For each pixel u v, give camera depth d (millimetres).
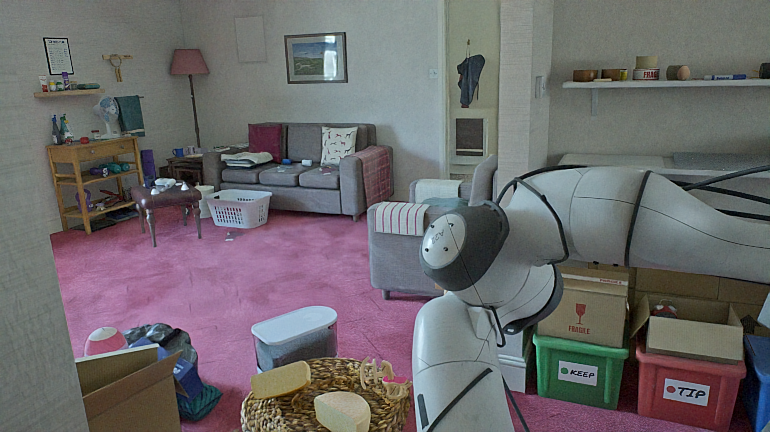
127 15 5649
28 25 4736
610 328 2204
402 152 5672
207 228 5076
